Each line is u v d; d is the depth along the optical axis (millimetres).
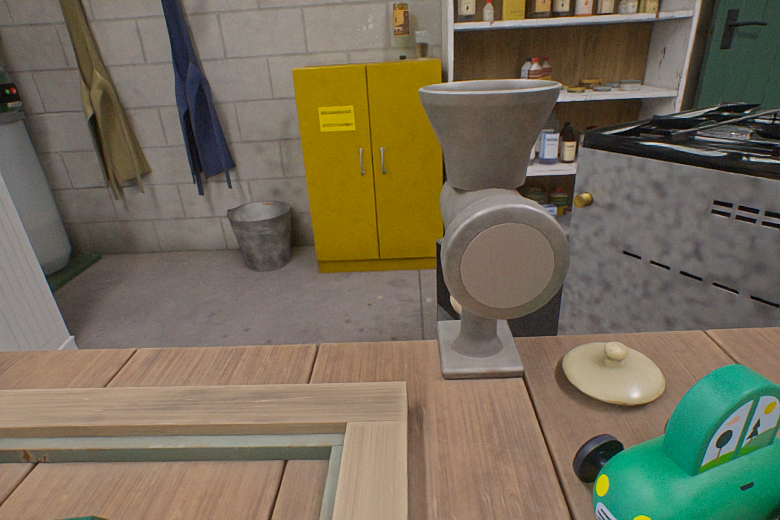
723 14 1959
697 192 583
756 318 562
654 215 640
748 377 202
